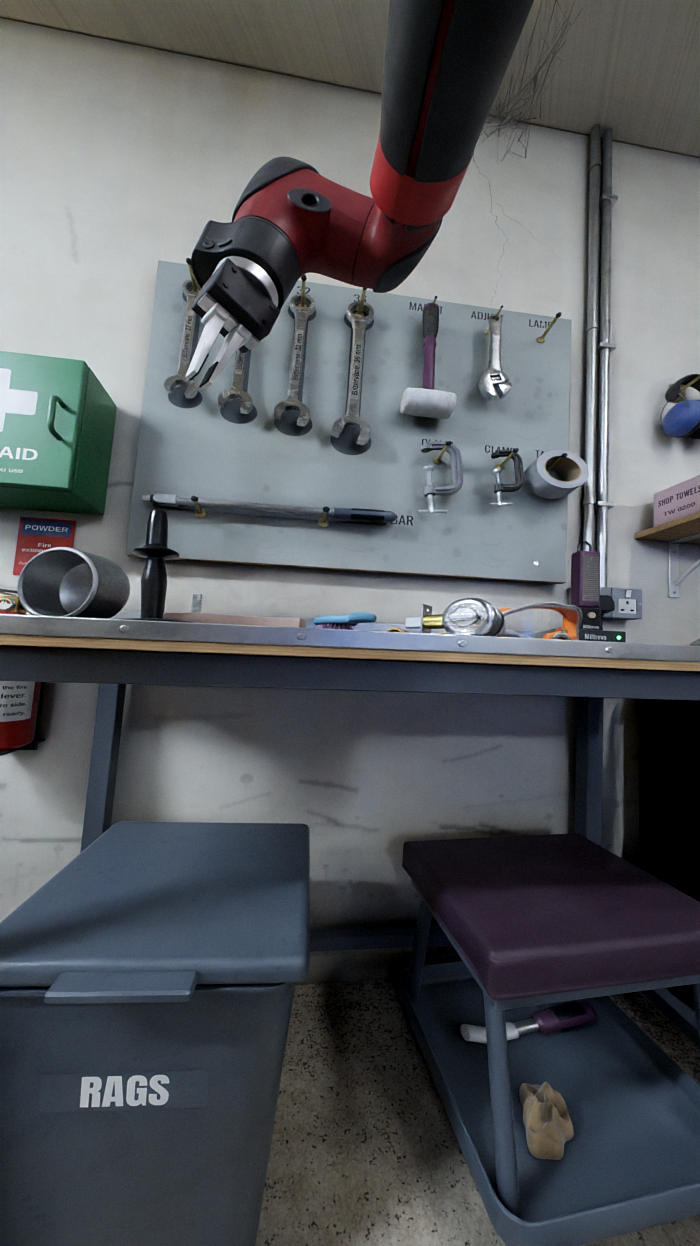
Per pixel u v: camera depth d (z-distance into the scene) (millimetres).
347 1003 738
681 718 763
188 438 800
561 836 735
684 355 992
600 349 949
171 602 806
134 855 556
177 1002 374
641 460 957
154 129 874
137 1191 372
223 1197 376
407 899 818
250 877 512
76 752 766
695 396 987
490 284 943
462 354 884
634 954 455
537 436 891
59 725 766
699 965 470
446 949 814
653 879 598
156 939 396
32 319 815
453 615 451
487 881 575
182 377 777
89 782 710
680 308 1001
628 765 896
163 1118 373
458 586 880
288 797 806
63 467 675
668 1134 493
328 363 846
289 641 361
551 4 808
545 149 989
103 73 870
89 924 414
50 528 786
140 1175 372
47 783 756
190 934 405
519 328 905
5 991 358
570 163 994
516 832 855
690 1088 534
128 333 836
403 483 846
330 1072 615
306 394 836
